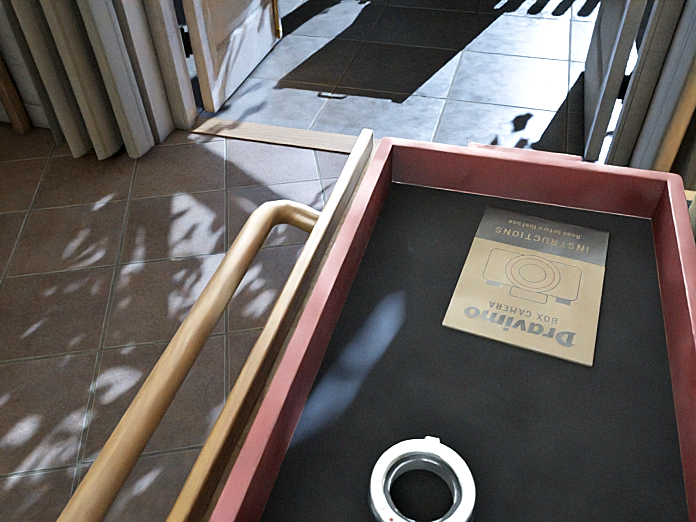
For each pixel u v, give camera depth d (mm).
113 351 1461
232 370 1411
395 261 489
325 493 348
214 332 1498
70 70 1806
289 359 368
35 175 2020
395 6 3053
